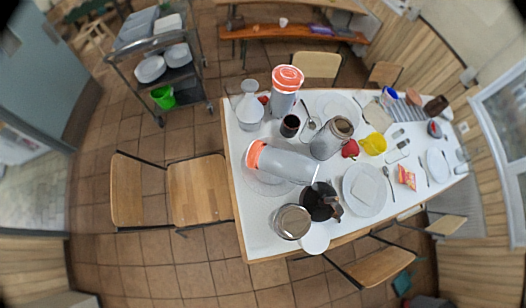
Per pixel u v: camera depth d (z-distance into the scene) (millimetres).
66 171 1238
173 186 901
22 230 501
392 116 842
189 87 1395
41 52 567
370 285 496
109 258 1066
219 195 911
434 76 1050
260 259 573
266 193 632
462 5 467
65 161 1270
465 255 861
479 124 733
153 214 1249
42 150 1201
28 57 446
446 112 887
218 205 894
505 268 416
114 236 1140
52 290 591
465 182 881
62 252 887
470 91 743
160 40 756
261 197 644
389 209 668
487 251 636
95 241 1089
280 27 1456
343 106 811
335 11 1975
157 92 1242
